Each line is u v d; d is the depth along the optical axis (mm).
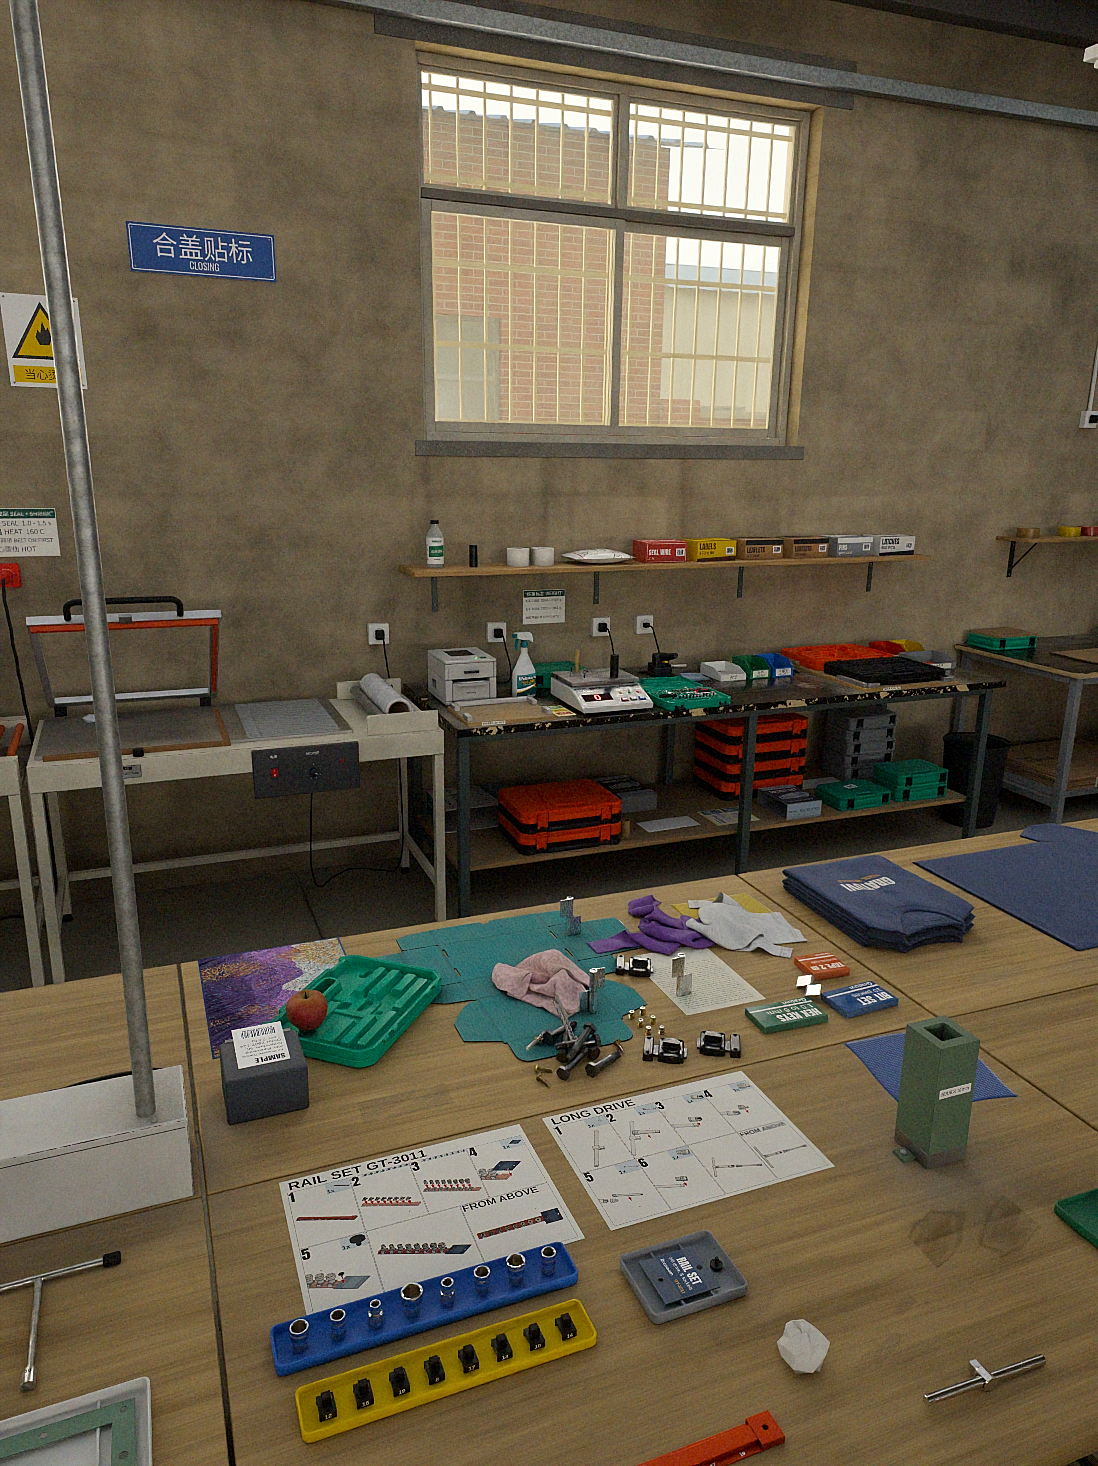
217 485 3992
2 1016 1855
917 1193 1450
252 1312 1237
